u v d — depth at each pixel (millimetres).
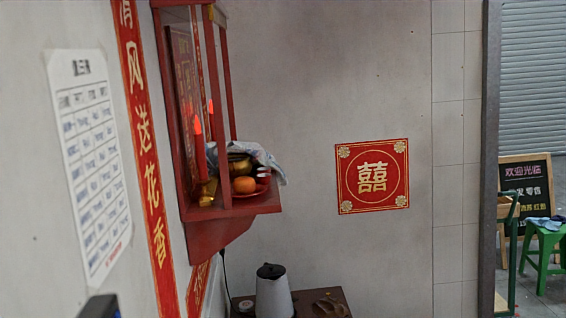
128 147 797
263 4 1973
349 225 2224
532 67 6411
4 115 419
